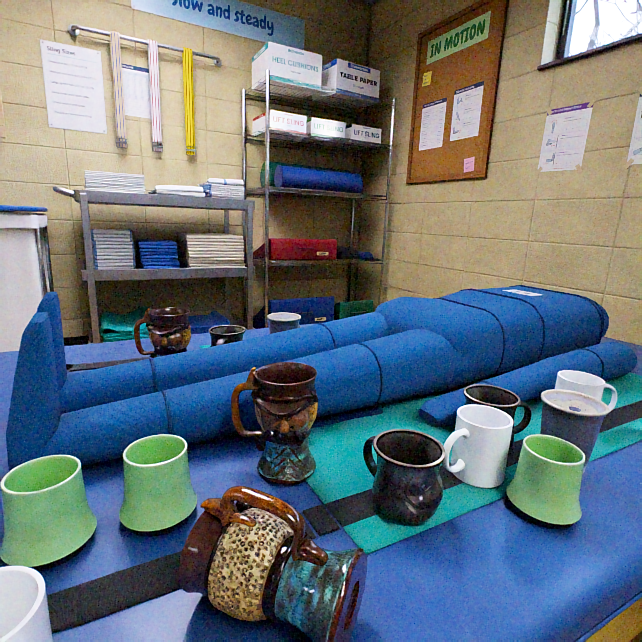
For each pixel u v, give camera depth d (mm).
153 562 469
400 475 521
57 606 410
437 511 572
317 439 747
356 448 723
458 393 871
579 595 456
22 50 2225
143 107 2547
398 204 3000
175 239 2807
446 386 927
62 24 2279
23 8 2190
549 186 2004
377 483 556
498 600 442
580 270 1906
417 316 1008
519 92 2103
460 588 454
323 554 373
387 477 536
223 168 2852
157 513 503
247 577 372
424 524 546
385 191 3121
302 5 2861
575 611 443
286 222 3160
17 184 2341
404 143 2893
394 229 3062
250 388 626
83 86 2380
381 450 573
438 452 556
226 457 683
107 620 402
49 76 2298
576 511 549
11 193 2337
